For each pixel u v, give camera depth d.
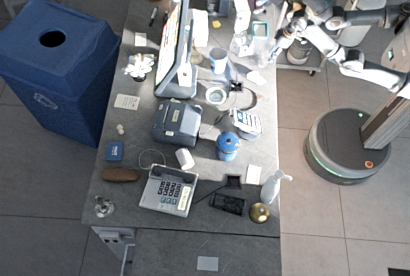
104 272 2.298
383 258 2.466
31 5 2.117
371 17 1.881
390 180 2.729
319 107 2.979
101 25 2.087
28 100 2.324
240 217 1.582
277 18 2.701
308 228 2.518
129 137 1.717
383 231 2.549
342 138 2.560
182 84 1.835
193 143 1.665
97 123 2.452
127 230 1.590
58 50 2.026
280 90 3.030
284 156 2.754
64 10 2.145
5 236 2.355
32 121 2.733
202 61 1.954
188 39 1.597
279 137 2.826
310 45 2.839
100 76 2.223
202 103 1.834
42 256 2.316
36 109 2.412
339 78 3.128
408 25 1.749
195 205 1.591
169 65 1.524
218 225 1.559
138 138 1.718
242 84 1.903
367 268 2.429
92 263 2.317
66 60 1.984
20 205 2.449
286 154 2.763
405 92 1.663
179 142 1.680
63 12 2.151
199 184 1.636
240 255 1.510
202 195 1.614
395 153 2.835
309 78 3.107
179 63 1.475
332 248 2.469
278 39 1.687
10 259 2.297
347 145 2.537
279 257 1.519
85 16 2.126
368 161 2.490
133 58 1.755
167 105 1.646
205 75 1.914
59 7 2.142
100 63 2.141
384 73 1.661
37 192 2.496
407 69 1.740
